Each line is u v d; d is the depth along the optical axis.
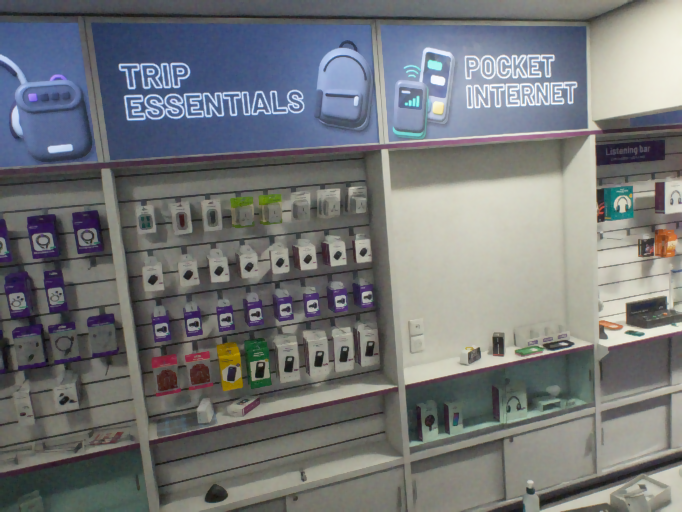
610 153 3.407
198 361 2.484
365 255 2.662
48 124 2.116
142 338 2.517
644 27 2.566
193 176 2.516
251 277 2.498
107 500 2.542
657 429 3.368
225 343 2.597
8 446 2.385
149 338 2.527
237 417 2.515
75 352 2.313
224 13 2.261
